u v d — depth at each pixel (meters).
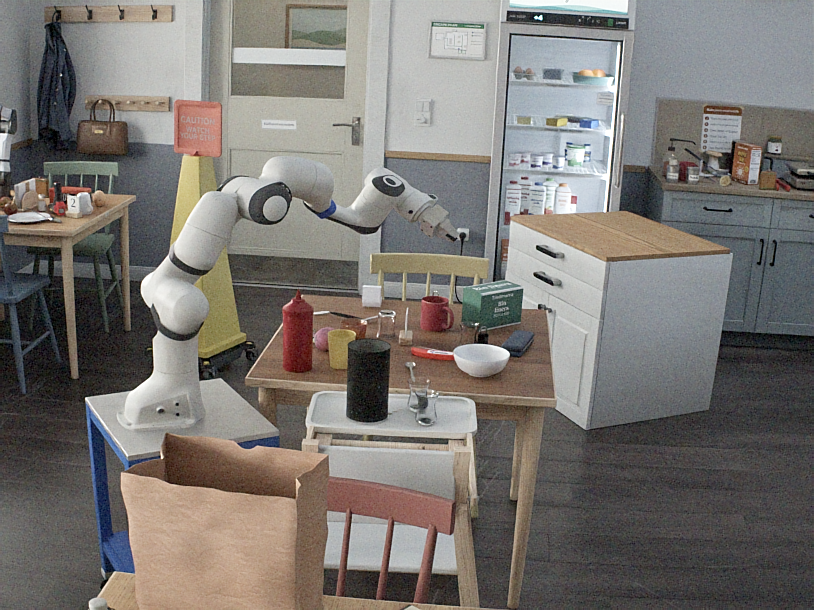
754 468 3.873
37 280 4.471
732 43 5.321
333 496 1.965
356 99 5.693
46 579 2.933
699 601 2.963
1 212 4.559
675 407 4.358
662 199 5.085
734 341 5.312
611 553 3.244
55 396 4.306
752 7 5.249
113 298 5.702
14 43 5.490
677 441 4.114
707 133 5.479
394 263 3.657
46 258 6.080
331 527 2.334
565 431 4.189
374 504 1.950
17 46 5.533
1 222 4.040
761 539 3.330
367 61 5.591
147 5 5.540
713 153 5.380
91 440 2.713
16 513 3.307
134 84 5.703
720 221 5.061
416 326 3.204
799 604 2.932
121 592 1.709
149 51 5.637
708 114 5.447
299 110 5.742
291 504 1.389
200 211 2.490
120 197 4.948
